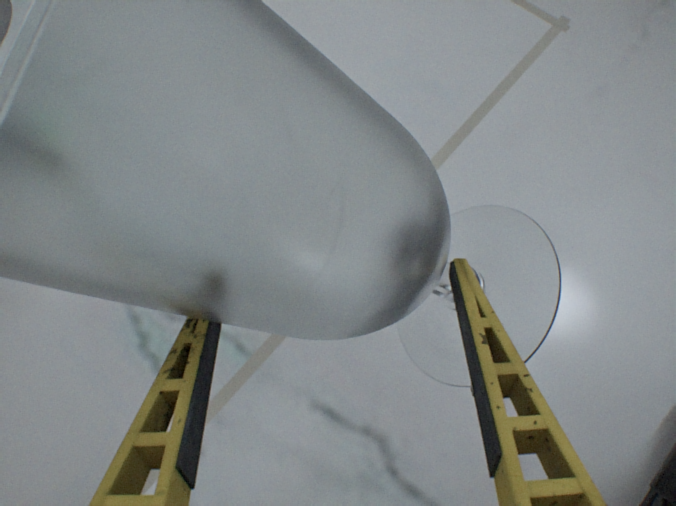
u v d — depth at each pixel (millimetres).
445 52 607
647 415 457
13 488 460
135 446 116
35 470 465
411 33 620
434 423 465
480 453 454
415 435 462
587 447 451
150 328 508
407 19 628
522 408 123
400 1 638
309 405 476
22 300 524
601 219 525
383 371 484
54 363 500
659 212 525
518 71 593
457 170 552
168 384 128
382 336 495
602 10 622
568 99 577
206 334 141
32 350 505
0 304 524
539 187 541
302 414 473
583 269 508
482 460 452
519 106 577
